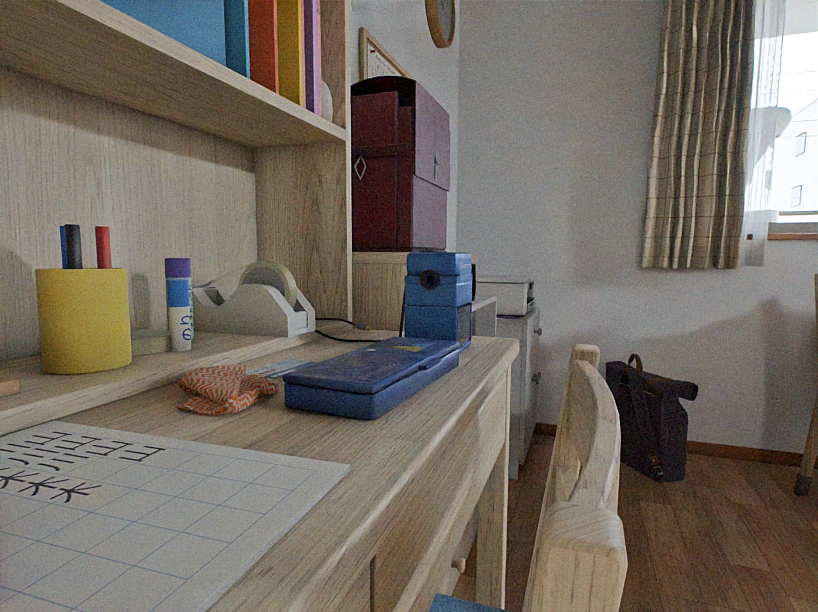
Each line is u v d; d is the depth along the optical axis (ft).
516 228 7.738
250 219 3.035
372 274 3.007
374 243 3.332
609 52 7.043
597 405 1.160
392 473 1.003
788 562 4.626
